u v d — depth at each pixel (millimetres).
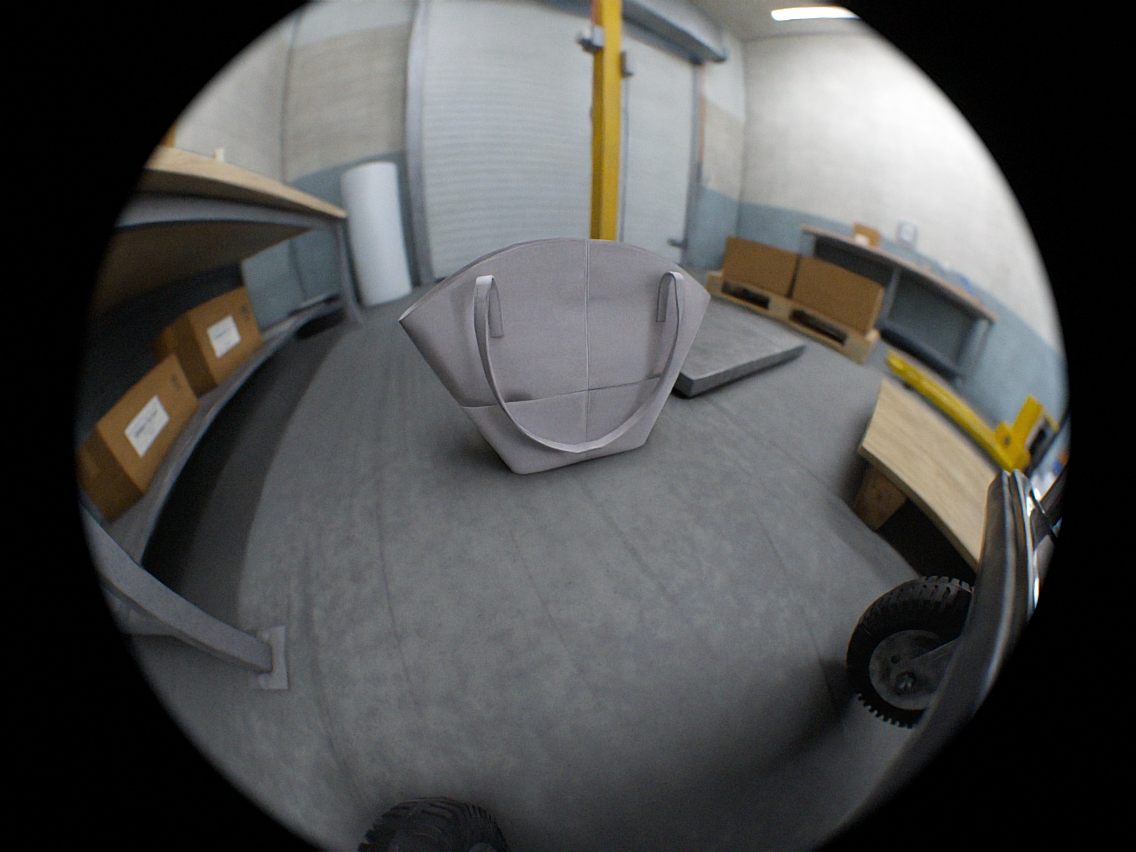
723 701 169
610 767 127
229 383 343
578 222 2220
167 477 120
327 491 373
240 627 143
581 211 2160
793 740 103
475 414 351
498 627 250
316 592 235
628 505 387
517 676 207
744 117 1944
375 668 184
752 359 648
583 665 219
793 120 1449
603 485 416
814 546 300
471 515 367
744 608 252
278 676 121
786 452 465
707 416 557
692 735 145
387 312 1320
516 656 225
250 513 298
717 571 297
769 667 186
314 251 1316
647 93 1480
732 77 1435
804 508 357
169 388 165
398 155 1223
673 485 414
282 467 401
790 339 844
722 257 3414
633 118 1661
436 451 466
